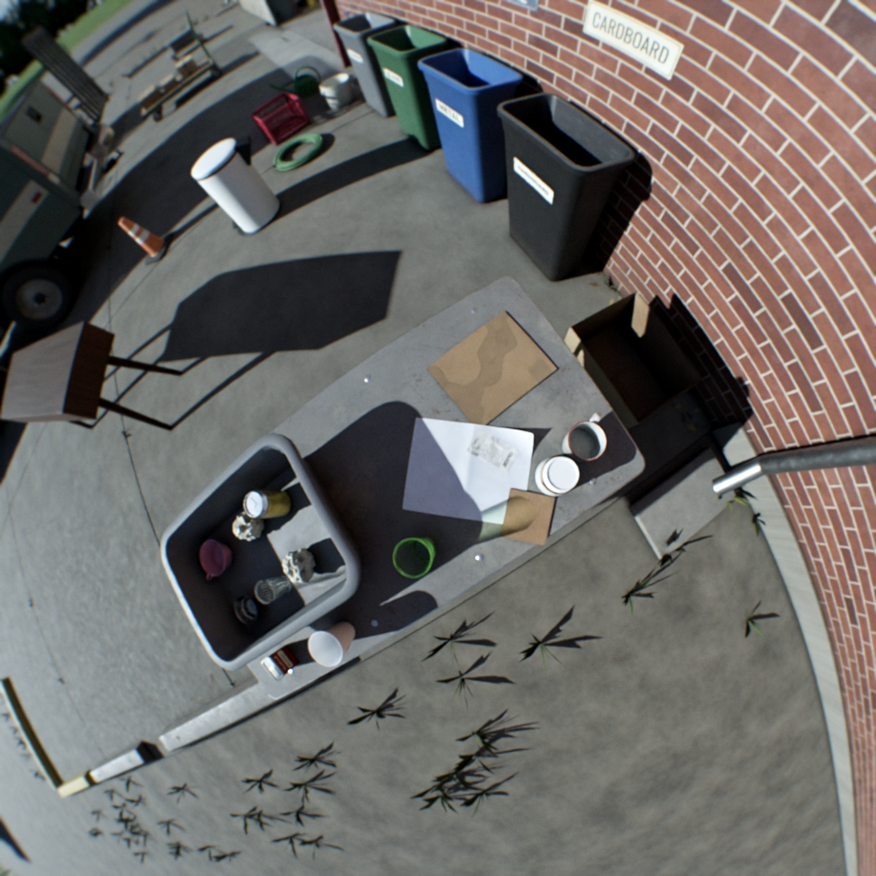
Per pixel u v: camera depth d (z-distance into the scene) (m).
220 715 1.350
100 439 1.517
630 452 0.793
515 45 0.744
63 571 1.473
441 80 0.851
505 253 1.569
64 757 1.364
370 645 0.772
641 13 0.369
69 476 1.503
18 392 0.744
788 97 0.327
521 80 0.837
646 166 0.877
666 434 1.543
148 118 1.672
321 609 0.637
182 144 1.626
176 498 1.511
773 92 0.344
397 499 0.785
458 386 0.791
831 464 0.848
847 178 0.365
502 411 0.791
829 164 0.379
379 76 1.230
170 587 1.492
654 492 1.488
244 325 1.548
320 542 0.776
